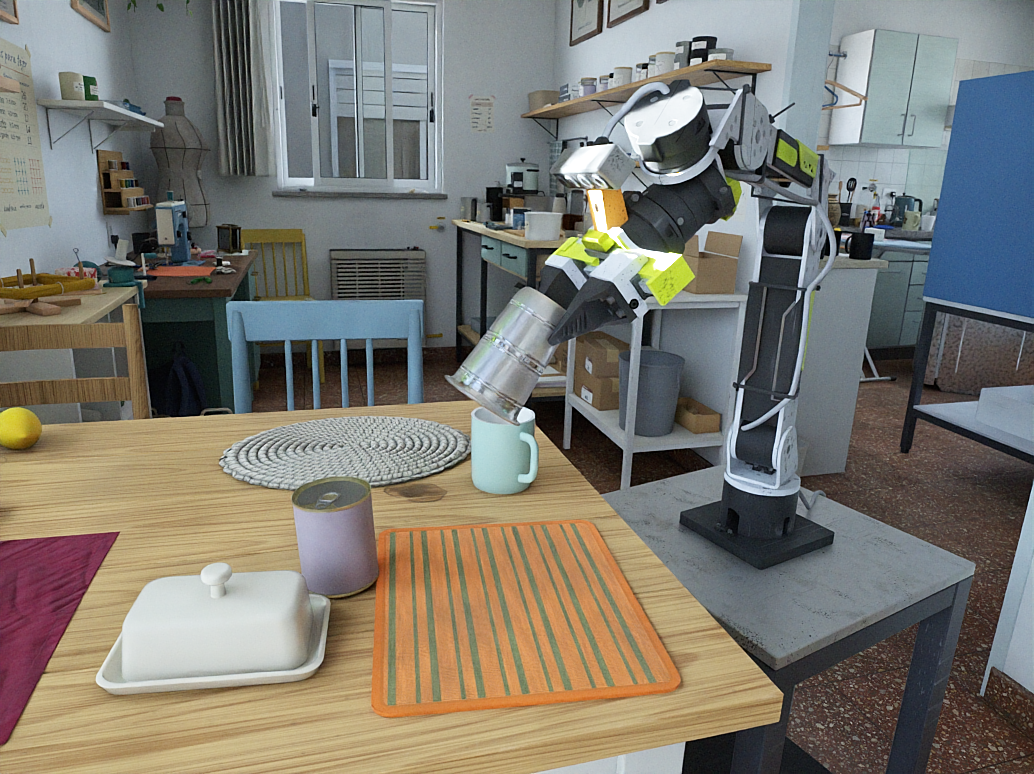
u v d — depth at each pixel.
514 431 0.866
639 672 0.564
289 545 0.753
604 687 0.547
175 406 2.884
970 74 5.070
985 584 2.100
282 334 1.475
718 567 0.846
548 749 0.499
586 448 3.118
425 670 0.560
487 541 0.765
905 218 4.693
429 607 0.644
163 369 2.858
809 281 0.816
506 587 0.679
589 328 0.554
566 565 0.721
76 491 0.864
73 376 1.619
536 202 3.834
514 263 3.103
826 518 0.979
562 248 0.665
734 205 0.579
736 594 0.790
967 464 3.040
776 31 2.240
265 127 3.867
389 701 0.526
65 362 1.605
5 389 1.349
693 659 0.588
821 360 2.745
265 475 0.901
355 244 4.236
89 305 1.801
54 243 2.442
